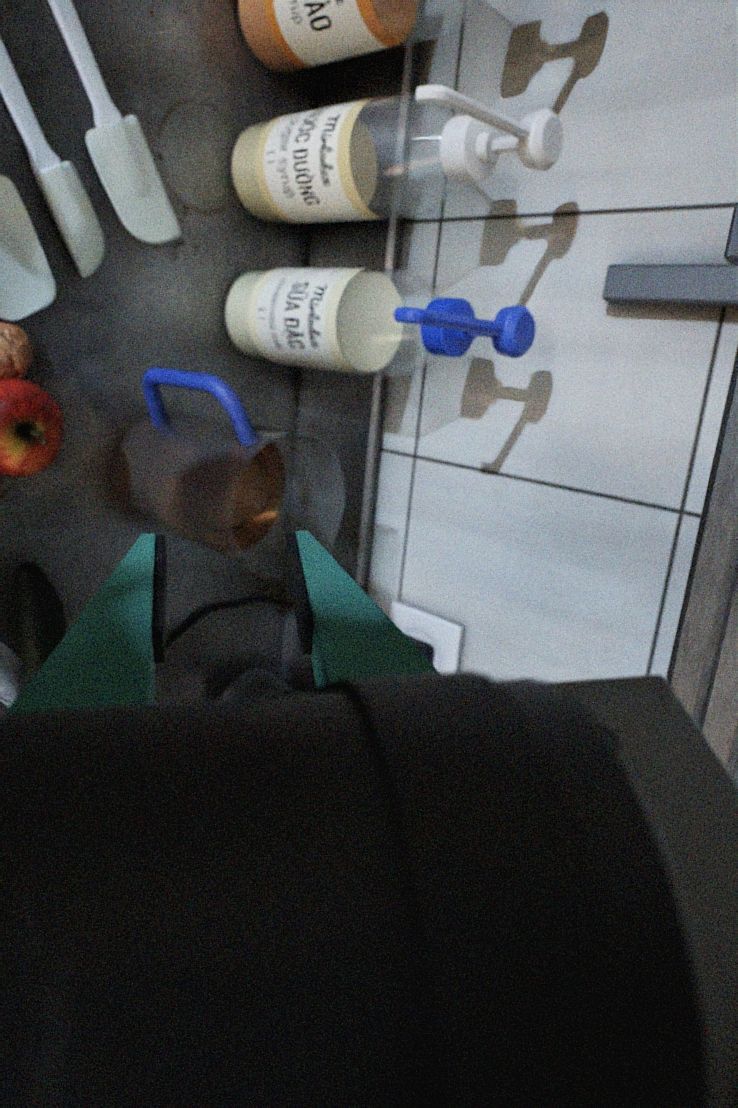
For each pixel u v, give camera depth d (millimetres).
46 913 51
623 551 578
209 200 654
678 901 59
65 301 589
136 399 652
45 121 547
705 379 521
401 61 637
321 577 162
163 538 168
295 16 589
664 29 510
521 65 582
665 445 546
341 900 54
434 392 679
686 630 343
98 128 566
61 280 583
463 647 695
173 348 665
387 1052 51
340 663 140
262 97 666
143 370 650
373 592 764
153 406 615
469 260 637
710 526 330
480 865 56
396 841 57
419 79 647
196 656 770
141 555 161
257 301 655
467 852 56
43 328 582
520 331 525
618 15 529
